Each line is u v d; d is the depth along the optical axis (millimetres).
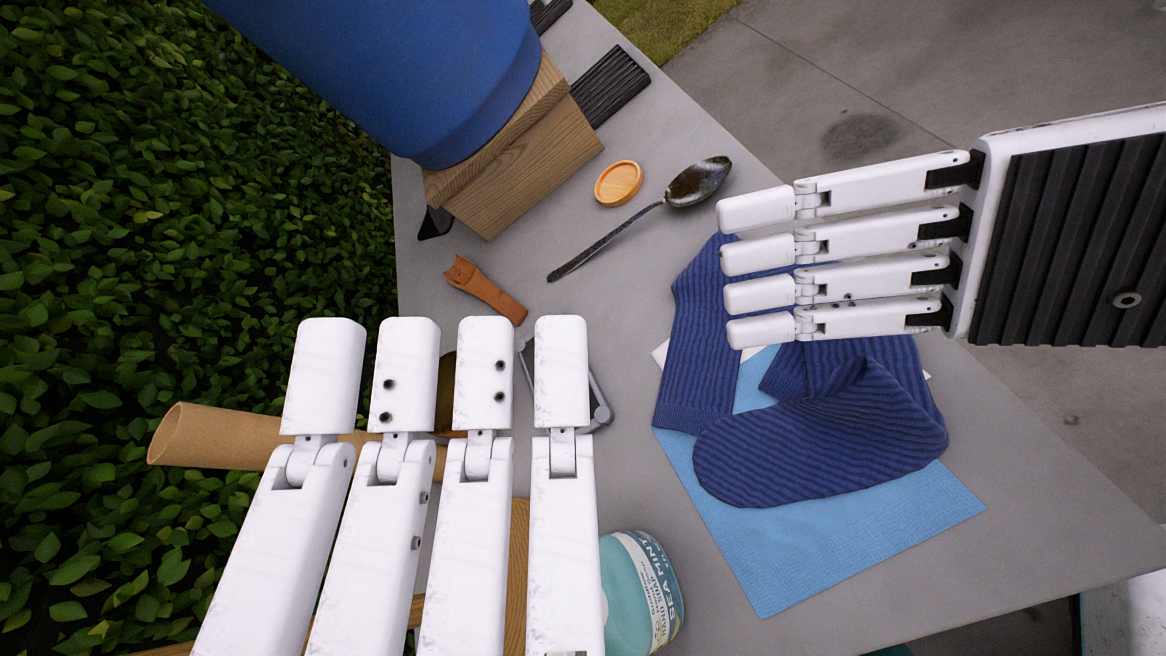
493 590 76
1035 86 1098
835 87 1425
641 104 575
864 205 152
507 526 86
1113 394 818
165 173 884
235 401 677
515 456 458
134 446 571
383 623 72
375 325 1108
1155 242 122
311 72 419
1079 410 834
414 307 696
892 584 258
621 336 442
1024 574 232
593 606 75
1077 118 135
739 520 316
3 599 426
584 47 721
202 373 696
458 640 71
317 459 89
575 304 497
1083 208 124
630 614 252
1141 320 133
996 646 777
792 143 1432
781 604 283
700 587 314
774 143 1472
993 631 786
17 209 623
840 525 282
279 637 72
